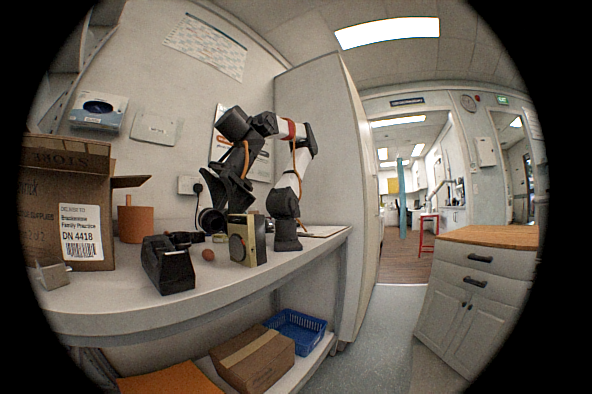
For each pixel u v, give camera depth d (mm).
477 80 637
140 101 425
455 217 1406
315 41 1135
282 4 707
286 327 815
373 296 1385
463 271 426
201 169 318
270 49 1144
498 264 197
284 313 866
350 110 824
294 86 1069
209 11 590
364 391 332
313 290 902
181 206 603
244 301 235
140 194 459
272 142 1137
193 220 627
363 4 577
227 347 442
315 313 875
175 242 294
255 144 346
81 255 97
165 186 548
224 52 764
